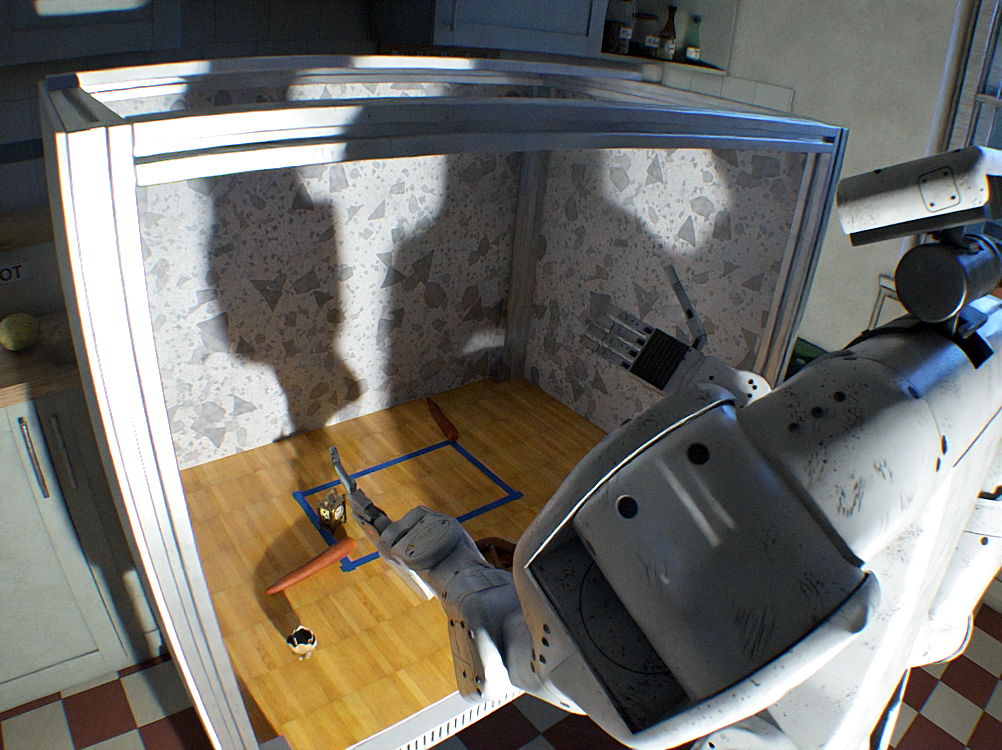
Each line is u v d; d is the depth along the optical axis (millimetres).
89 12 1018
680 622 268
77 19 1009
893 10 1750
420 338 1424
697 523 269
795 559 257
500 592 515
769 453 291
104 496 1236
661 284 1225
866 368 306
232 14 1476
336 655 869
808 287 985
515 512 1183
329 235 1179
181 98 901
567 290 1432
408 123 458
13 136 1260
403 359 1420
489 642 473
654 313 1256
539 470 1301
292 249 1144
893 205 342
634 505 284
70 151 314
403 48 1809
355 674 845
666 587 272
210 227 1028
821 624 241
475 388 1561
